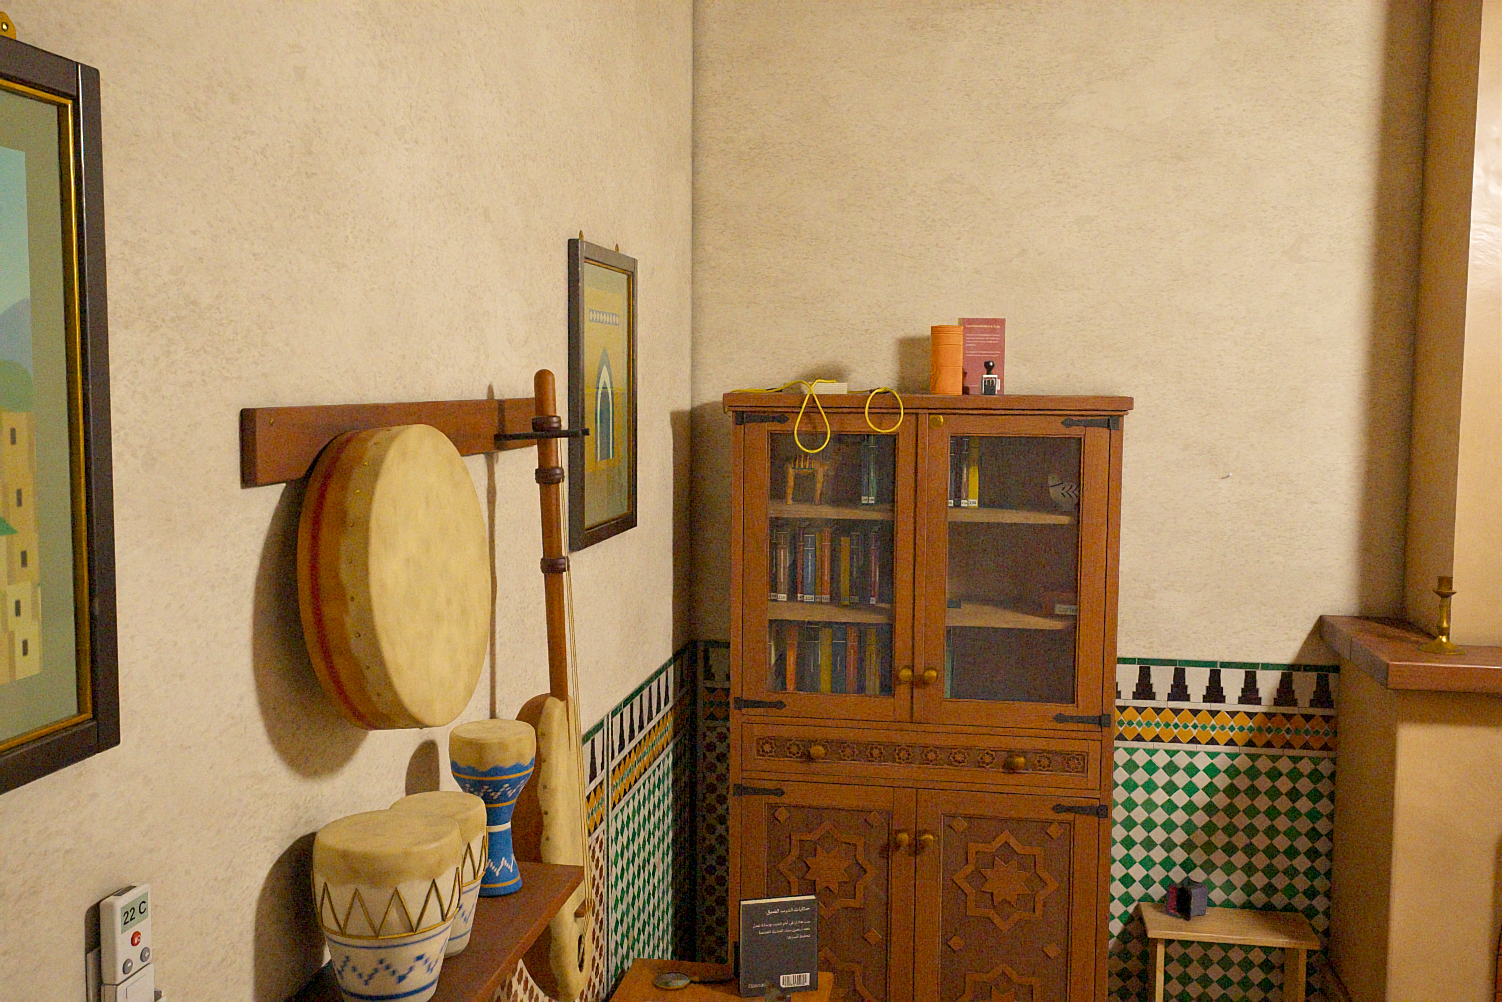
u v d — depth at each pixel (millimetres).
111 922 1221
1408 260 3380
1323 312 3421
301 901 1607
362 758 1757
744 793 3405
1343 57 3368
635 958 3075
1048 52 3477
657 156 3255
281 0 1518
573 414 2592
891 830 3358
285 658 1556
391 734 1842
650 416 3240
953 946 3357
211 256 1391
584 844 2265
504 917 1845
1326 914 3532
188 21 1344
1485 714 2961
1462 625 3087
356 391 1718
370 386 1756
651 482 3264
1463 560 3076
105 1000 1228
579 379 2586
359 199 1715
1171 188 3455
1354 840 3310
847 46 3555
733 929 3439
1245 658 3517
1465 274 3044
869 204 3578
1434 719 2978
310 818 1624
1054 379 3538
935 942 3359
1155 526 3526
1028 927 3328
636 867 3188
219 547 1417
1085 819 3277
